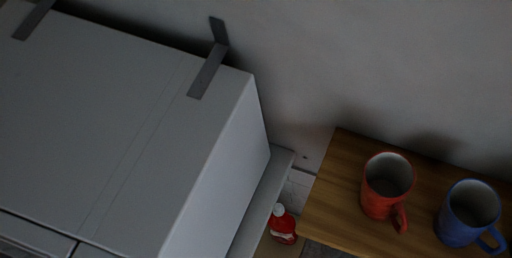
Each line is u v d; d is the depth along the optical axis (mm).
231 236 812
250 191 838
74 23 701
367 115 715
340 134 769
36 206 578
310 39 605
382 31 545
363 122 737
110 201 581
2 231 566
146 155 609
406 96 637
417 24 515
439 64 558
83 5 734
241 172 752
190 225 614
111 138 619
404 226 630
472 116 623
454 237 650
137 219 572
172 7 653
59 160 605
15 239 563
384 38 554
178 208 578
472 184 642
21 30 692
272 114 824
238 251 835
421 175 739
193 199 596
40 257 829
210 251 727
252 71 724
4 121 629
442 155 737
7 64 669
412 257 683
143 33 743
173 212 576
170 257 583
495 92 566
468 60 535
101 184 591
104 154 609
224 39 670
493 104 586
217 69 667
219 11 623
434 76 580
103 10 726
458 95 596
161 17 685
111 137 619
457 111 625
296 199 1155
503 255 685
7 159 605
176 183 592
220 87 654
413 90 620
